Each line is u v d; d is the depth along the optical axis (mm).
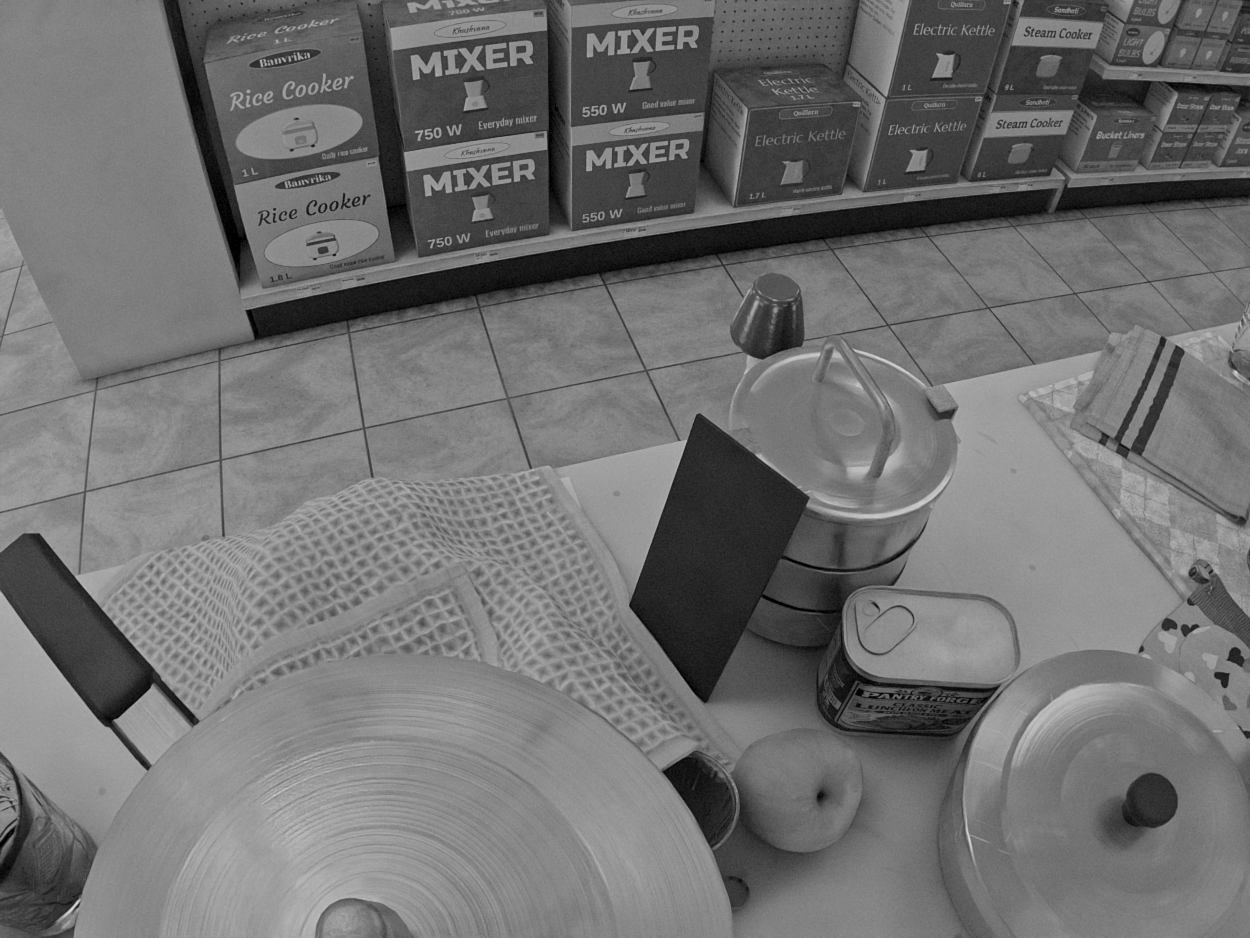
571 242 1995
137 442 1739
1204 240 2453
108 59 1343
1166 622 568
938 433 477
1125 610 576
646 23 1642
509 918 282
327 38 1463
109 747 480
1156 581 592
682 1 1626
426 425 1801
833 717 504
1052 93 2069
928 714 484
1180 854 400
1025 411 694
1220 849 400
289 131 1577
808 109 1916
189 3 1489
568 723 341
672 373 1925
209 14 1518
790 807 422
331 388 1856
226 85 1460
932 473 459
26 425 1755
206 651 516
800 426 473
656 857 307
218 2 1507
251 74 1462
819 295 2121
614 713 445
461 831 301
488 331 1985
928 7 1780
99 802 457
